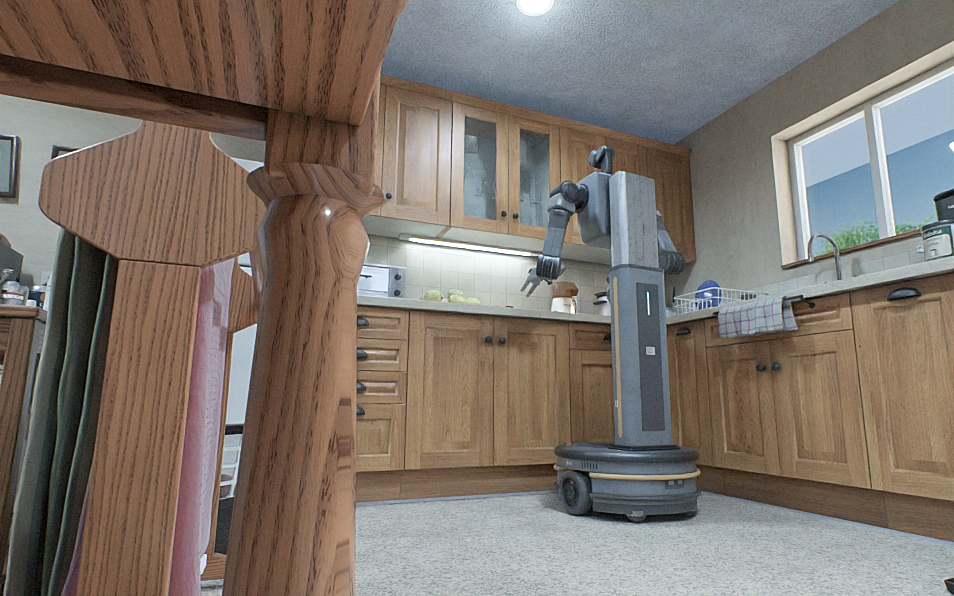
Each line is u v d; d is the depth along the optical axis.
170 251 0.676
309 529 0.207
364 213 0.260
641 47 2.771
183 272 0.678
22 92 0.216
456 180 2.910
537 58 2.865
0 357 2.291
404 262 3.055
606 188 2.362
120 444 0.624
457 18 2.572
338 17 0.173
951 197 1.920
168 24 0.177
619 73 2.990
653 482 1.952
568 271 3.480
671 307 3.684
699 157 3.548
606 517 2.052
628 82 3.073
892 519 1.832
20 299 2.041
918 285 1.752
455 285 3.155
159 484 0.633
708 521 1.994
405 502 2.331
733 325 2.327
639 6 2.486
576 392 2.679
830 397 2.002
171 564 0.676
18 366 0.854
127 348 0.642
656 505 1.943
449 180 2.894
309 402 0.216
